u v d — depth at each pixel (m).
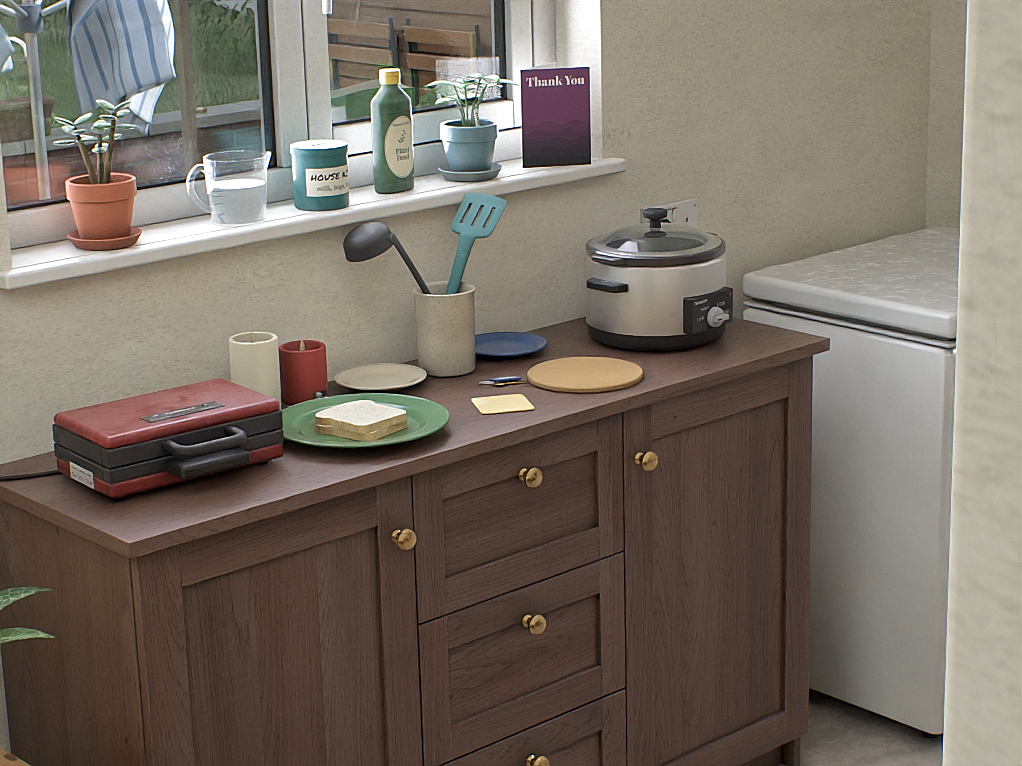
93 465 2.867
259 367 3.195
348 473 2.956
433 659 3.135
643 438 3.361
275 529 2.885
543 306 3.755
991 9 0.362
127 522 2.779
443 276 3.580
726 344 3.586
